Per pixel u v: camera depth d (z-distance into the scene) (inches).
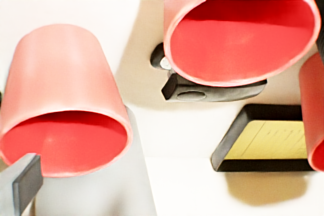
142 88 24.69
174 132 27.84
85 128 22.15
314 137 22.72
